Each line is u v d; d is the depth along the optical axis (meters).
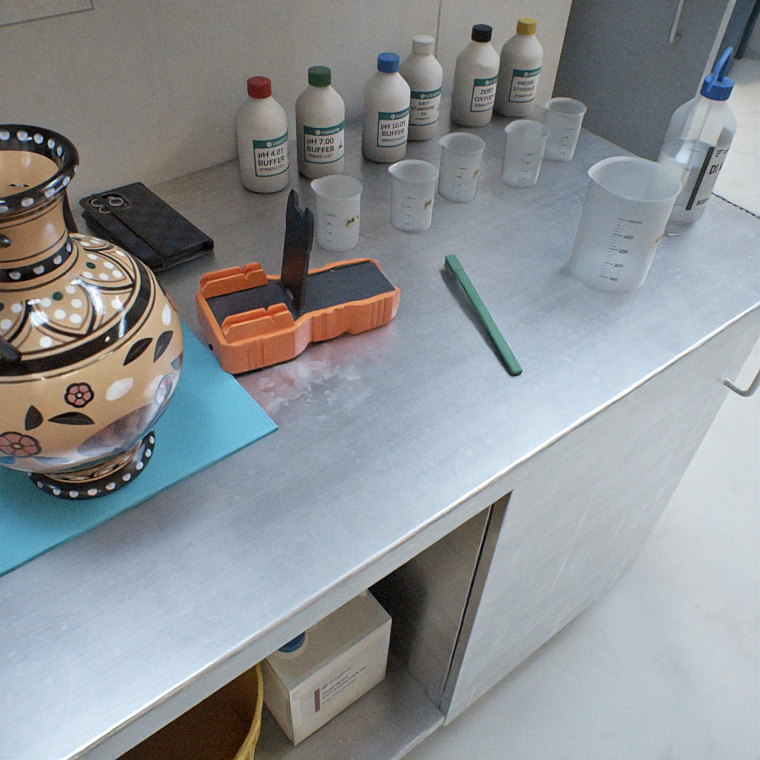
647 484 1.110
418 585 1.051
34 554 0.552
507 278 0.830
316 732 1.159
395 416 0.674
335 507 0.600
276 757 1.131
